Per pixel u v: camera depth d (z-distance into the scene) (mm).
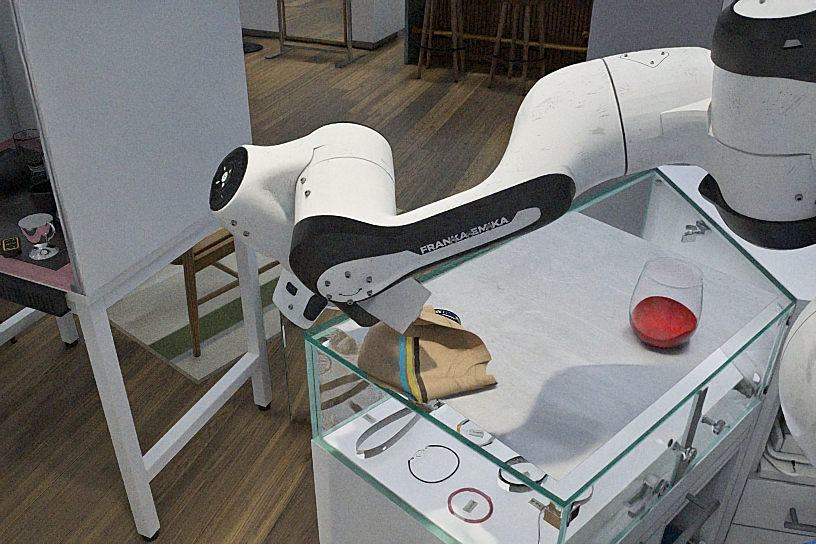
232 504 1935
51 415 2217
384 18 5998
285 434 2167
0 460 2050
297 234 650
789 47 512
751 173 575
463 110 4709
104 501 1933
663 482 972
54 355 2475
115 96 1381
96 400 2281
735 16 538
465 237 640
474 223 630
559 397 881
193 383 2361
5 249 1558
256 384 2204
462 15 5603
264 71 5444
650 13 2616
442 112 4670
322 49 5742
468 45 5225
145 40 1422
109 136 1389
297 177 696
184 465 2053
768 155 559
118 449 1666
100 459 2065
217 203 699
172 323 2637
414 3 5504
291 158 691
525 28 4812
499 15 5483
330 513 1139
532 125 641
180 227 1650
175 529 1860
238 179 687
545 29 5392
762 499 1277
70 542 1815
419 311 855
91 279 1423
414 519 966
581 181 650
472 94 5001
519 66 5618
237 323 2642
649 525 994
